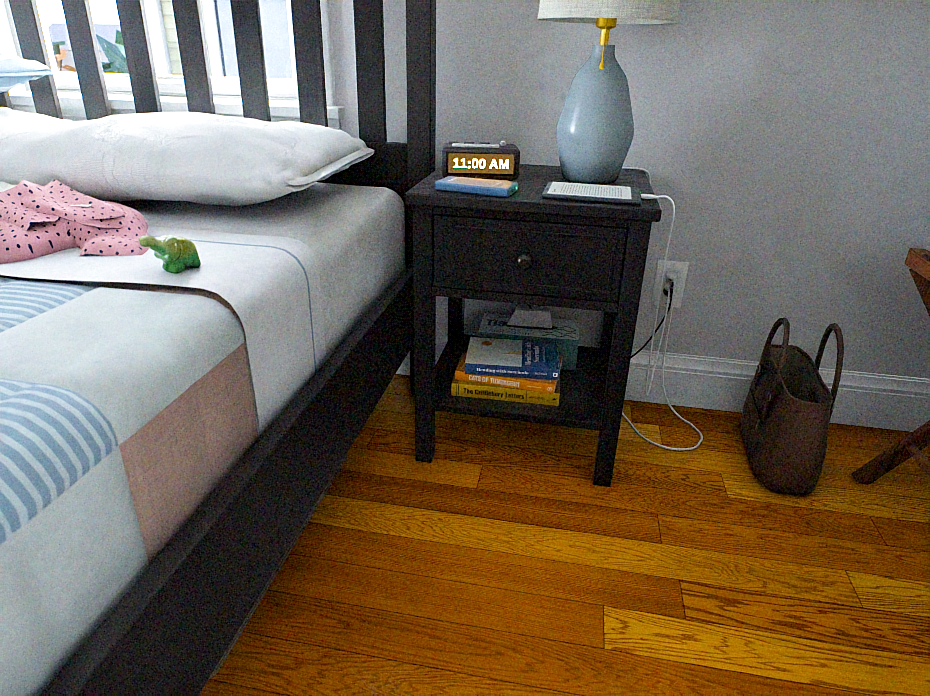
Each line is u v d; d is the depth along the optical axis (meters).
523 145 1.406
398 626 0.963
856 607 1.016
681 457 1.385
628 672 0.900
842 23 1.200
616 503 1.239
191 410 0.656
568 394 1.331
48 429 0.494
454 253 1.138
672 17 1.059
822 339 1.316
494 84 1.364
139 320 0.671
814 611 1.007
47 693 0.472
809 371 1.359
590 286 1.116
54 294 0.724
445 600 1.011
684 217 1.406
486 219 1.101
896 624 0.987
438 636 0.948
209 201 1.059
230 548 0.686
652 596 1.028
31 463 0.472
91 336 0.623
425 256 1.148
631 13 1.018
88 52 1.408
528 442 1.425
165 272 0.786
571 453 1.390
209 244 0.903
